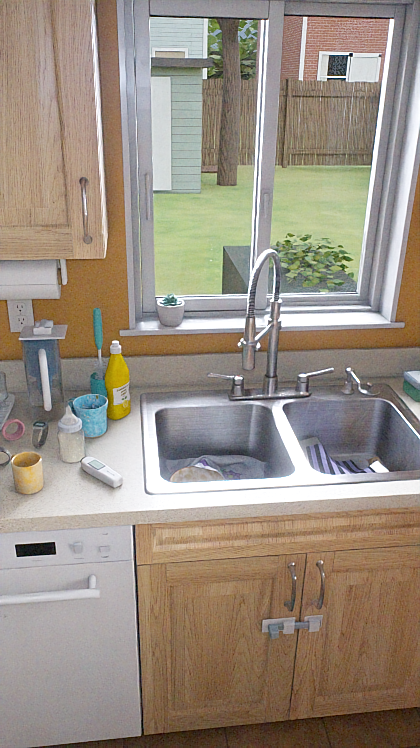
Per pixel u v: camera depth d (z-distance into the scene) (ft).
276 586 5.114
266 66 5.539
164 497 4.628
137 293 6.282
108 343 6.126
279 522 4.860
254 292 5.071
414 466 5.567
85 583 4.811
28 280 4.915
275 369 6.005
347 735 6.095
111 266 5.800
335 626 5.422
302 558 5.016
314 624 5.271
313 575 5.111
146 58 5.395
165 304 6.074
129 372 6.216
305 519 4.879
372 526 4.965
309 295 6.703
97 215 4.557
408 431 5.695
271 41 5.455
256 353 6.301
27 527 4.424
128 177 5.473
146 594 4.982
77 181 4.438
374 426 6.241
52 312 5.922
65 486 4.734
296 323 6.304
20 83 4.133
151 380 6.284
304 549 4.978
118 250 5.743
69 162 4.377
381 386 6.377
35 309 5.889
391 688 5.894
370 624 5.449
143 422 5.616
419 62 5.536
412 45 5.594
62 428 4.892
